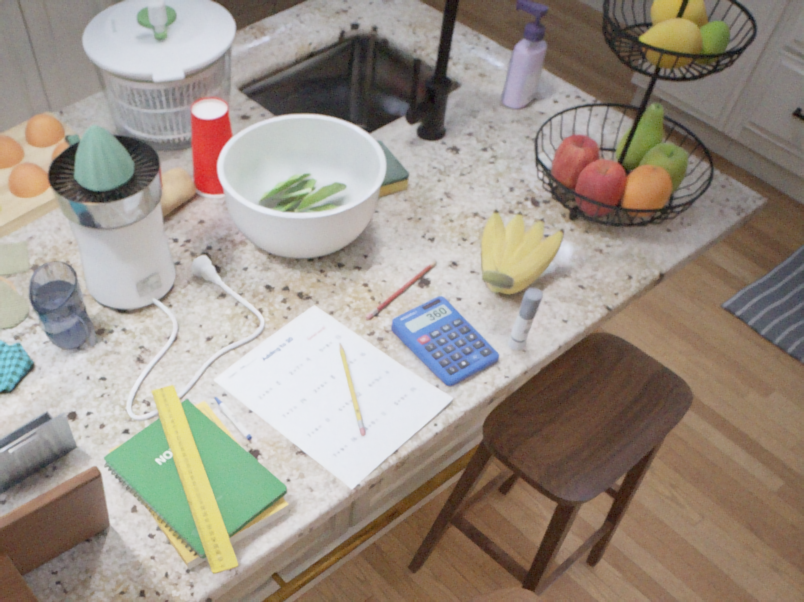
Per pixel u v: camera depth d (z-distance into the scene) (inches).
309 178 46.92
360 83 62.05
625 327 90.70
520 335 40.44
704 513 78.38
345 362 40.74
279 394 40.32
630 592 74.38
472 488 60.38
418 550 72.20
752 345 89.05
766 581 74.58
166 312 42.76
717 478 80.36
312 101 60.83
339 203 46.45
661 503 79.05
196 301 43.78
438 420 39.37
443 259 44.97
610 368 55.03
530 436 52.24
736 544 76.59
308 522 36.75
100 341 42.51
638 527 77.77
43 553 33.68
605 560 76.08
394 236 46.00
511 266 42.21
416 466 72.24
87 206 36.51
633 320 91.21
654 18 38.77
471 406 39.79
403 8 58.59
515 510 79.04
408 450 38.55
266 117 52.04
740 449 82.05
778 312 91.17
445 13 43.60
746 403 84.99
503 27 122.72
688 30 36.16
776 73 90.90
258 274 44.71
